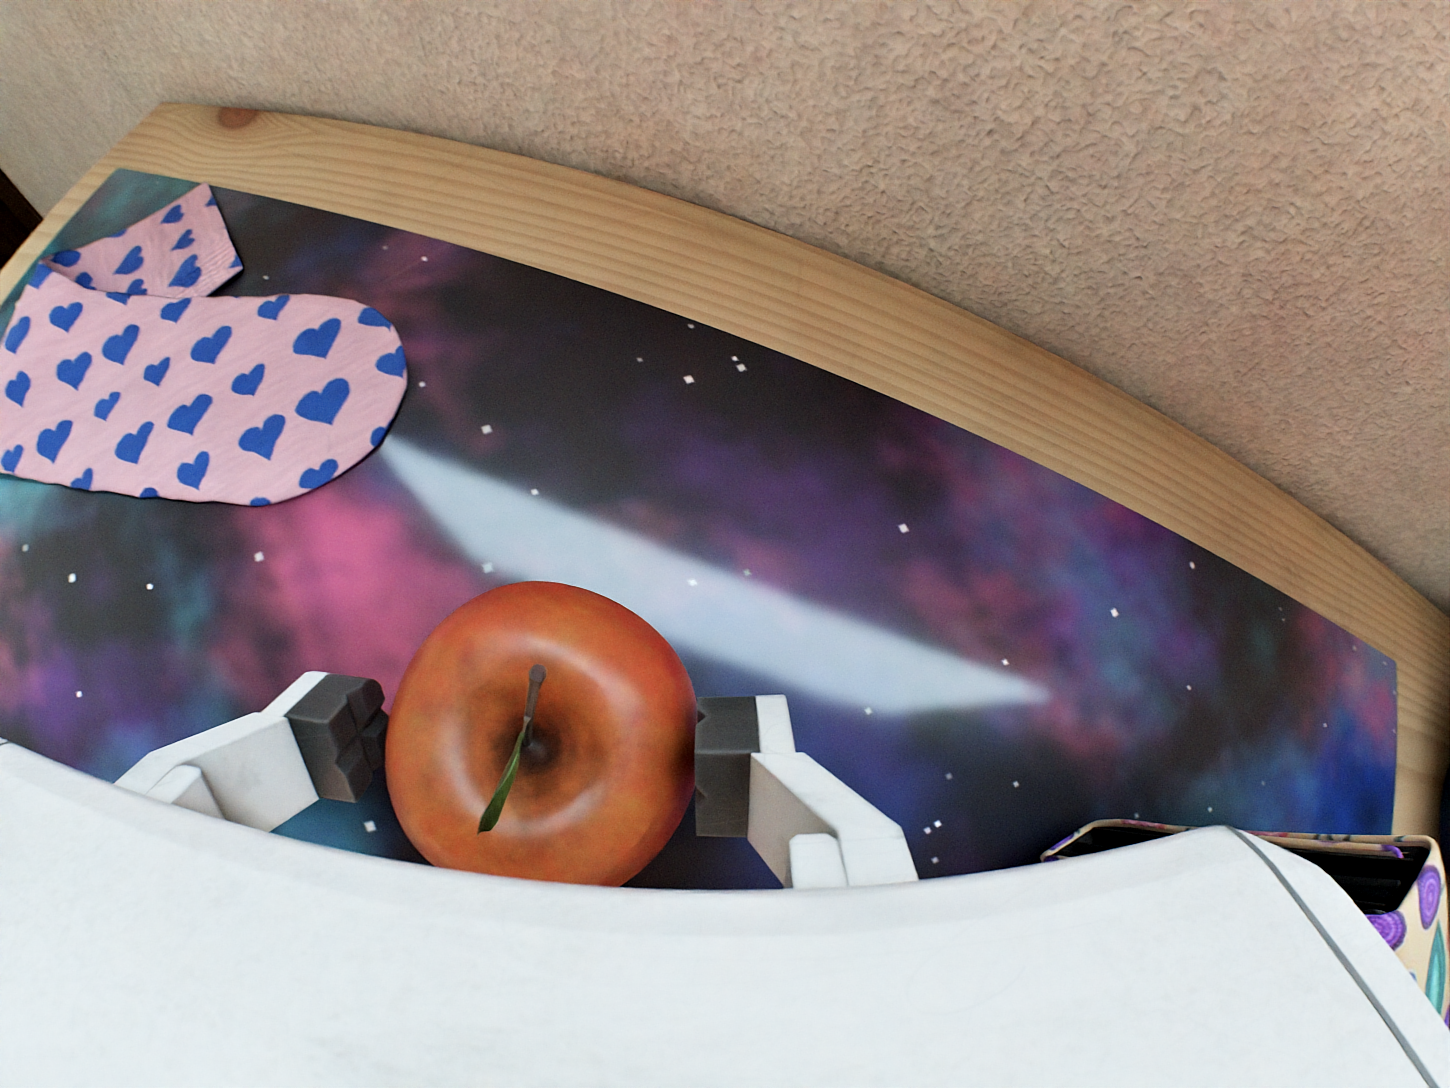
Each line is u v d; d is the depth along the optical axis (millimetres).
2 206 369
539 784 86
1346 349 139
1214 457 201
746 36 144
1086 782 147
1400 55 63
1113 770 149
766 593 155
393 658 136
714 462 166
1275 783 152
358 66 183
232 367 154
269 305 163
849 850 60
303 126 202
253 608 134
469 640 89
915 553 164
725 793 82
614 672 91
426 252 180
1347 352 140
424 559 146
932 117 148
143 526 135
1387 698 173
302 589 138
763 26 140
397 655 136
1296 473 198
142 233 168
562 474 159
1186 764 152
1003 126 141
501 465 157
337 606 138
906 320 197
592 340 175
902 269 207
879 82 144
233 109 204
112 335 148
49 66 187
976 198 167
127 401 145
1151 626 167
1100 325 189
